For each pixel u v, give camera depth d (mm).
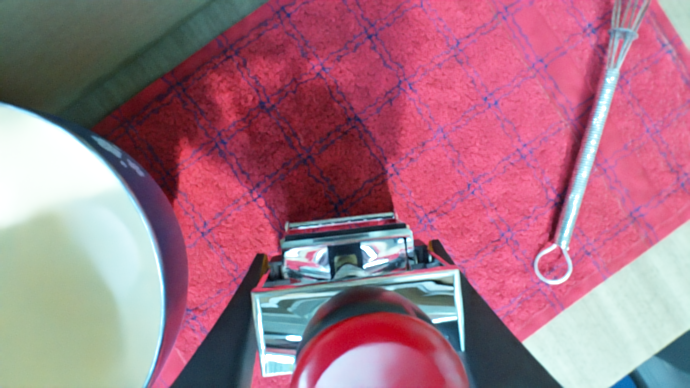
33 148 193
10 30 153
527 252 237
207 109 227
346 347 85
